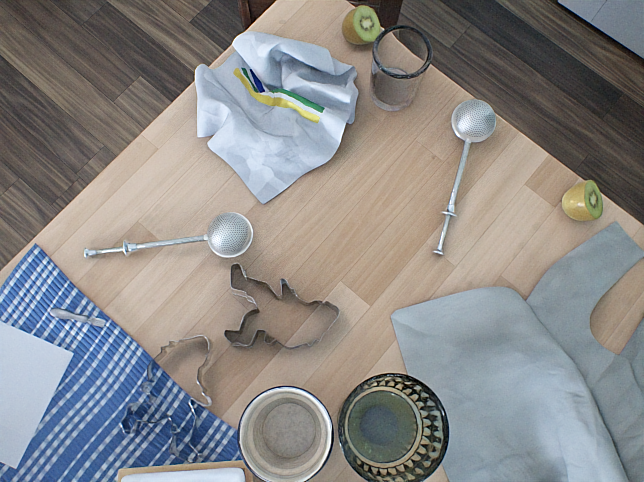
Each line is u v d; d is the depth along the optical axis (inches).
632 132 66.63
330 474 24.32
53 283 25.93
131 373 25.07
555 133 66.50
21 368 24.99
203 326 25.69
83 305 25.72
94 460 24.25
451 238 26.74
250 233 25.47
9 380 24.88
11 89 67.08
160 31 69.03
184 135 27.78
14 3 69.70
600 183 65.15
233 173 27.36
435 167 27.54
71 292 25.85
